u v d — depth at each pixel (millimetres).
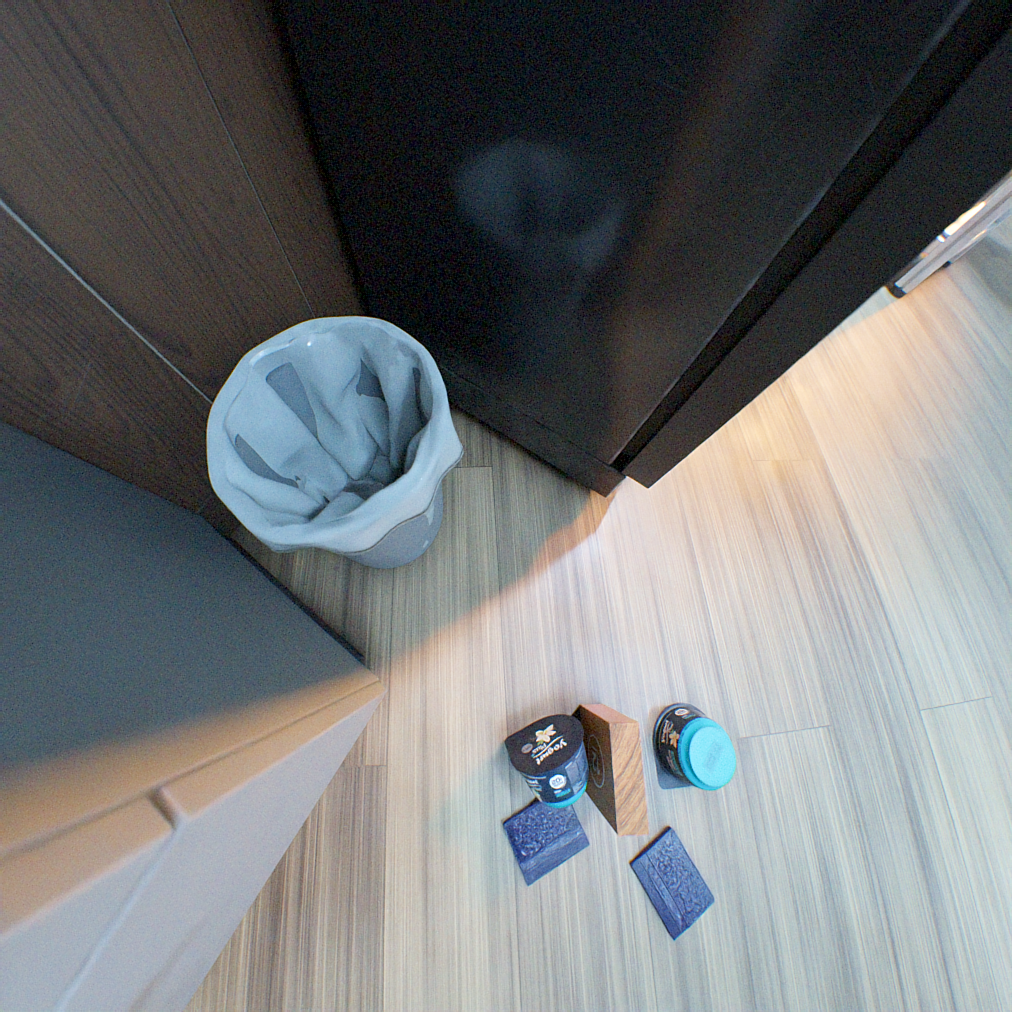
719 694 472
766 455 613
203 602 253
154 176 258
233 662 212
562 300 318
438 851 407
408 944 372
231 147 293
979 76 106
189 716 146
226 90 266
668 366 304
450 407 639
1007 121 109
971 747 439
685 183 198
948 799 417
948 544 554
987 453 628
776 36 133
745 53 143
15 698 95
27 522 171
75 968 84
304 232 402
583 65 181
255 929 373
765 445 621
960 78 113
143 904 105
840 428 639
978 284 838
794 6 123
